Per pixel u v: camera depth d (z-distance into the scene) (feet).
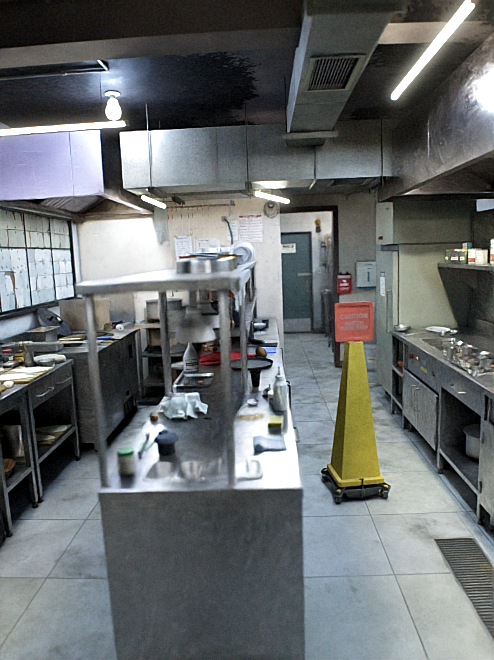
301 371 22.737
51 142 13.366
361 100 13.777
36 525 10.126
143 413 17.442
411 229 15.575
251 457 6.303
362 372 10.538
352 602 7.520
